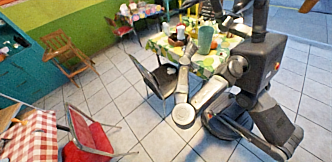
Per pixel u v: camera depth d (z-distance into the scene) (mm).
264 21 405
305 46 1718
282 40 423
